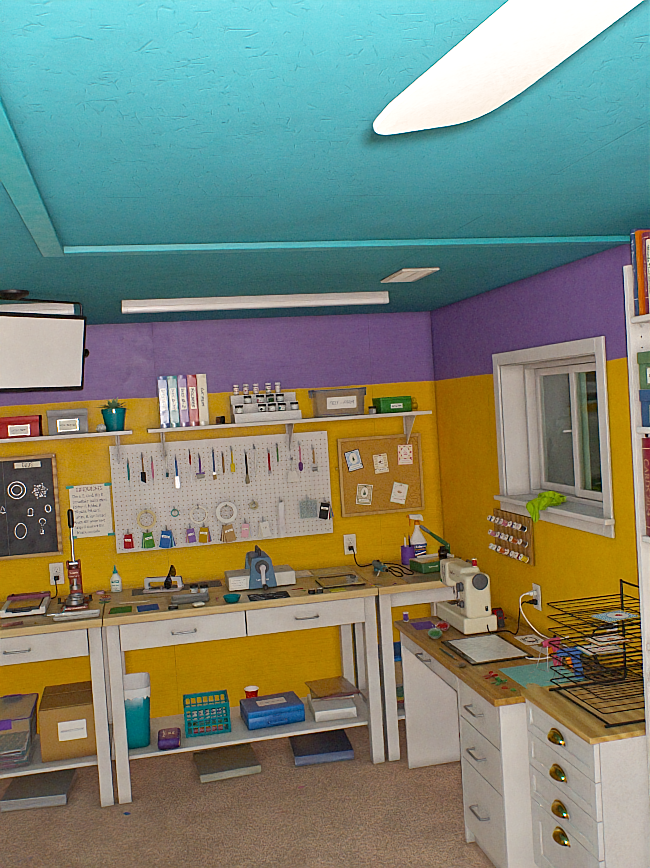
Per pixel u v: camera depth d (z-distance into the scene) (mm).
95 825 3803
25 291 3183
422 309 4804
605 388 3154
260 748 4554
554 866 2873
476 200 2170
